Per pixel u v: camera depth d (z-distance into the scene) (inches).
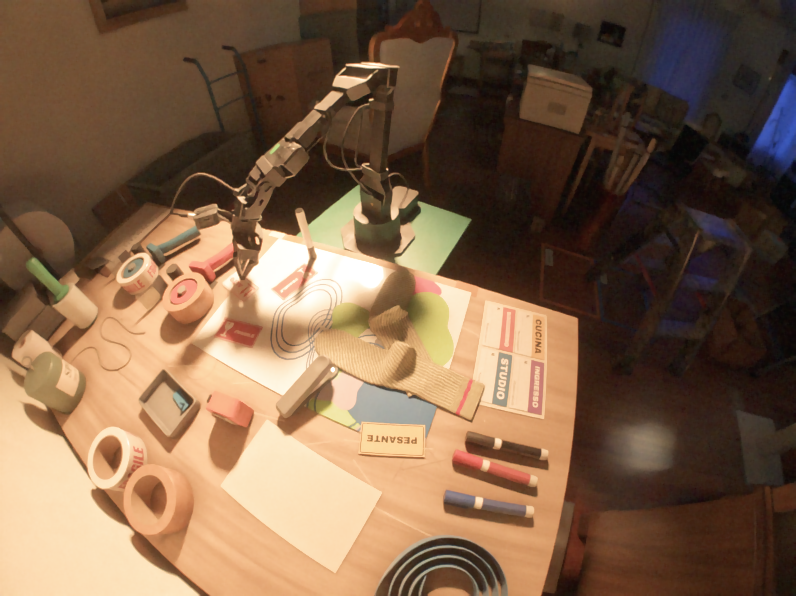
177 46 47.83
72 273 23.38
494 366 18.99
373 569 11.69
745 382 41.19
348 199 37.21
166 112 54.07
